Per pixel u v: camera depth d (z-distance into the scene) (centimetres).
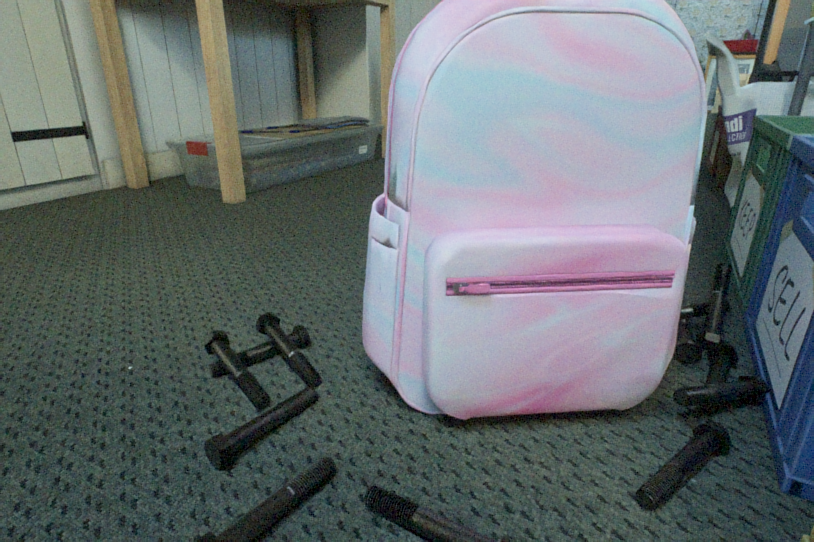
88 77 150.3
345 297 84.0
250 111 210.1
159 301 82.4
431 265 44.7
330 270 95.5
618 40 42.1
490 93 42.6
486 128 43.7
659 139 45.6
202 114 189.0
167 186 166.1
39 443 50.8
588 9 41.2
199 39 182.2
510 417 54.7
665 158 46.4
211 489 45.2
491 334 47.0
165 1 168.0
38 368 63.7
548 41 41.7
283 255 103.3
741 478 46.5
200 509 43.1
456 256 44.1
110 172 160.1
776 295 60.2
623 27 41.9
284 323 75.2
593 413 55.4
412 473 47.0
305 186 166.5
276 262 99.5
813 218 67.4
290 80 228.5
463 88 42.4
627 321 47.9
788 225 60.9
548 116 43.7
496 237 44.7
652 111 44.5
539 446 50.5
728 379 61.6
